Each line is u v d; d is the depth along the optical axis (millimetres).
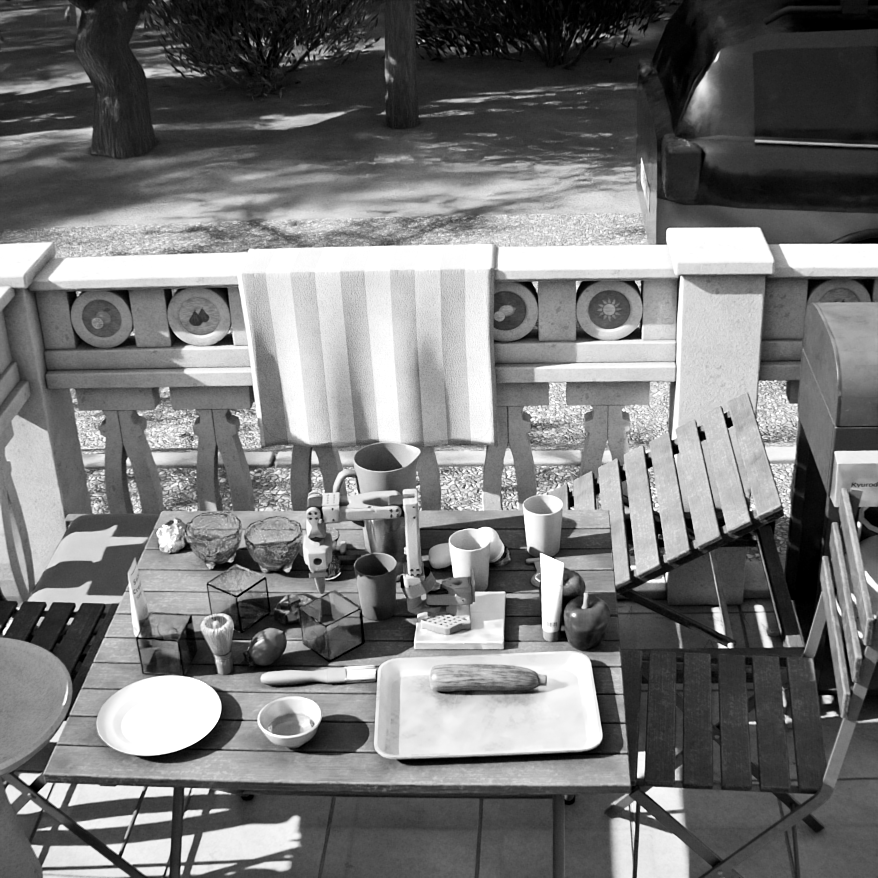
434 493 3685
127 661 2369
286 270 3364
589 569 2571
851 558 2389
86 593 3250
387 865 2904
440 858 2916
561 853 2529
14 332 3458
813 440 3093
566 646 2359
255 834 3001
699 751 2493
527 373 3456
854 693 2263
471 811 3043
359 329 3420
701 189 5409
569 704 2216
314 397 3499
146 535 3480
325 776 2088
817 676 3161
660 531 3548
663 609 3071
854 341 2879
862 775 3073
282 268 3378
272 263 3413
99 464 4565
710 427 3309
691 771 2446
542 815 3021
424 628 2391
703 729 2548
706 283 3283
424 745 2142
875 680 3200
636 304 3389
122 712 2228
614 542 3131
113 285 3406
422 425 3519
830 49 6143
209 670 2339
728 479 3069
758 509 2902
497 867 2885
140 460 3696
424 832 2990
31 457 3626
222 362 3520
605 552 2619
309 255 3452
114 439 3671
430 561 2581
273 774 2096
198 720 2209
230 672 2329
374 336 3425
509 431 3585
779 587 3269
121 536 3471
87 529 3508
